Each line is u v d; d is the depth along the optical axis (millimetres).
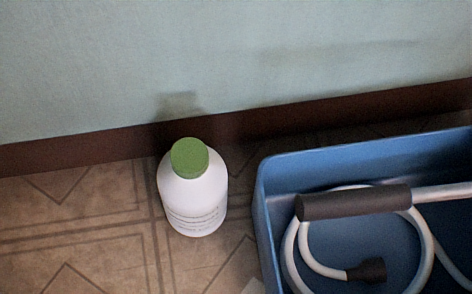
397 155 771
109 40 572
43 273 816
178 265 823
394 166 813
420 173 856
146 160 859
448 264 797
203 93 704
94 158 834
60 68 604
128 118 734
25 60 581
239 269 824
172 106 723
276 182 795
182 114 748
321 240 831
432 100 834
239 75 678
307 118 822
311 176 795
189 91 694
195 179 673
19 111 674
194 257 826
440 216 843
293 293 812
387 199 562
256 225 795
